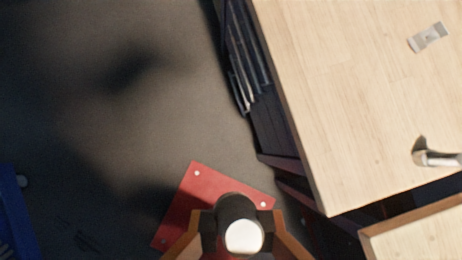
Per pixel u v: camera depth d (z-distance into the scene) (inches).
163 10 51.20
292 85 14.80
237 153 49.70
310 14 15.19
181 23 51.17
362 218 19.77
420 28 15.47
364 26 15.31
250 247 4.34
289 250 4.53
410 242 14.43
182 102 49.94
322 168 14.51
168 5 51.33
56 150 48.06
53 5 50.17
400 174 14.71
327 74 14.96
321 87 14.88
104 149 48.51
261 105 30.75
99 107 49.07
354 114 14.85
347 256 45.12
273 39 14.96
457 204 15.00
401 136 14.89
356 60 15.11
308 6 15.23
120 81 49.66
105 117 48.98
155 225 47.89
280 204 49.35
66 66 49.37
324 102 14.82
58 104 48.73
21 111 48.29
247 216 4.50
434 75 15.28
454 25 15.60
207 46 51.07
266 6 15.10
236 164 49.52
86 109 48.92
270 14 15.07
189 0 51.63
